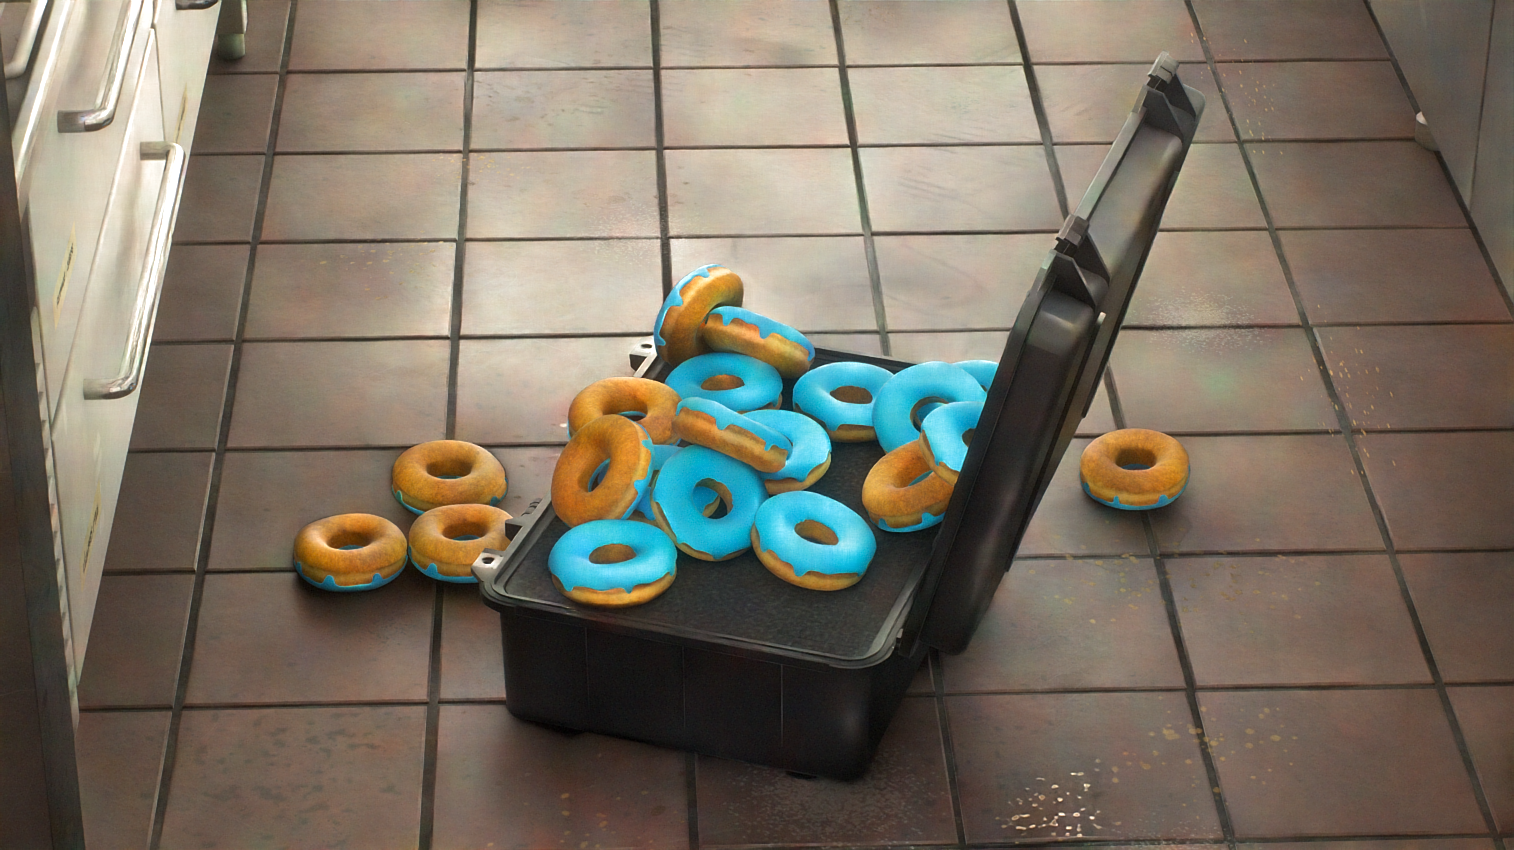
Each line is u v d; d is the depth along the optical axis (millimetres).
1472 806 2752
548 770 2783
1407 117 3815
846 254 3533
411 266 3505
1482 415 3269
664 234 3576
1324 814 2741
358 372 3322
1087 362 2623
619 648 2758
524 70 3908
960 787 2768
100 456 2729
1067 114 3815
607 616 2738
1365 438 3231
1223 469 3183
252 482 3151
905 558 2823
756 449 2807
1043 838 2712
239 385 3299
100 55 2763
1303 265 3520
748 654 2707
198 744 2810
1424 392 3304
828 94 3855
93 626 2952
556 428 3236
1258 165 3712
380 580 2987
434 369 3328
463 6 4049
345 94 3845
